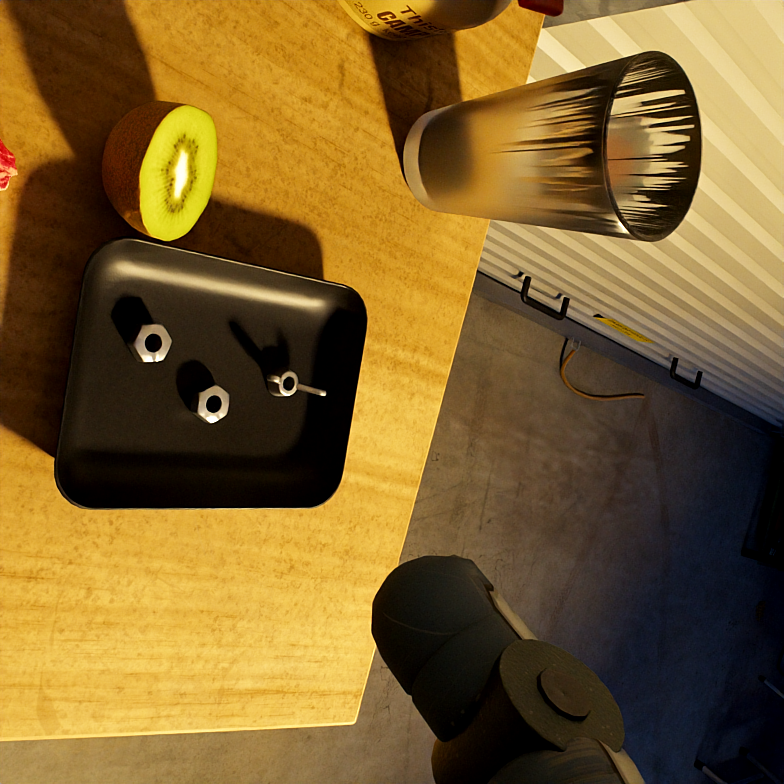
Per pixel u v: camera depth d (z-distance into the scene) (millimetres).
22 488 375
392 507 532
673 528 2643
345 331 472
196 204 387
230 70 414
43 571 386
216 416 423
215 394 421
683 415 2586
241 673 470
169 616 434
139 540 417
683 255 1305
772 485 3109
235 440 443
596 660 2444
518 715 85
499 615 97
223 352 431
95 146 375
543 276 1711
